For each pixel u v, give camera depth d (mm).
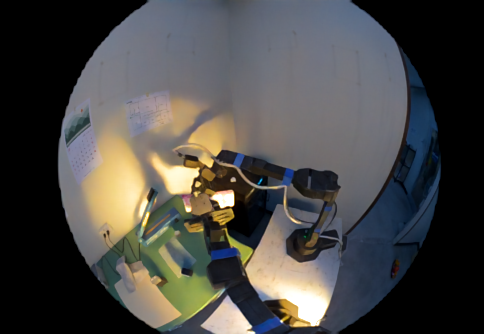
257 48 645
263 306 84
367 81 363
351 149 661
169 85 512
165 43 323
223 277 136
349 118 581
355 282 412
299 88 684
